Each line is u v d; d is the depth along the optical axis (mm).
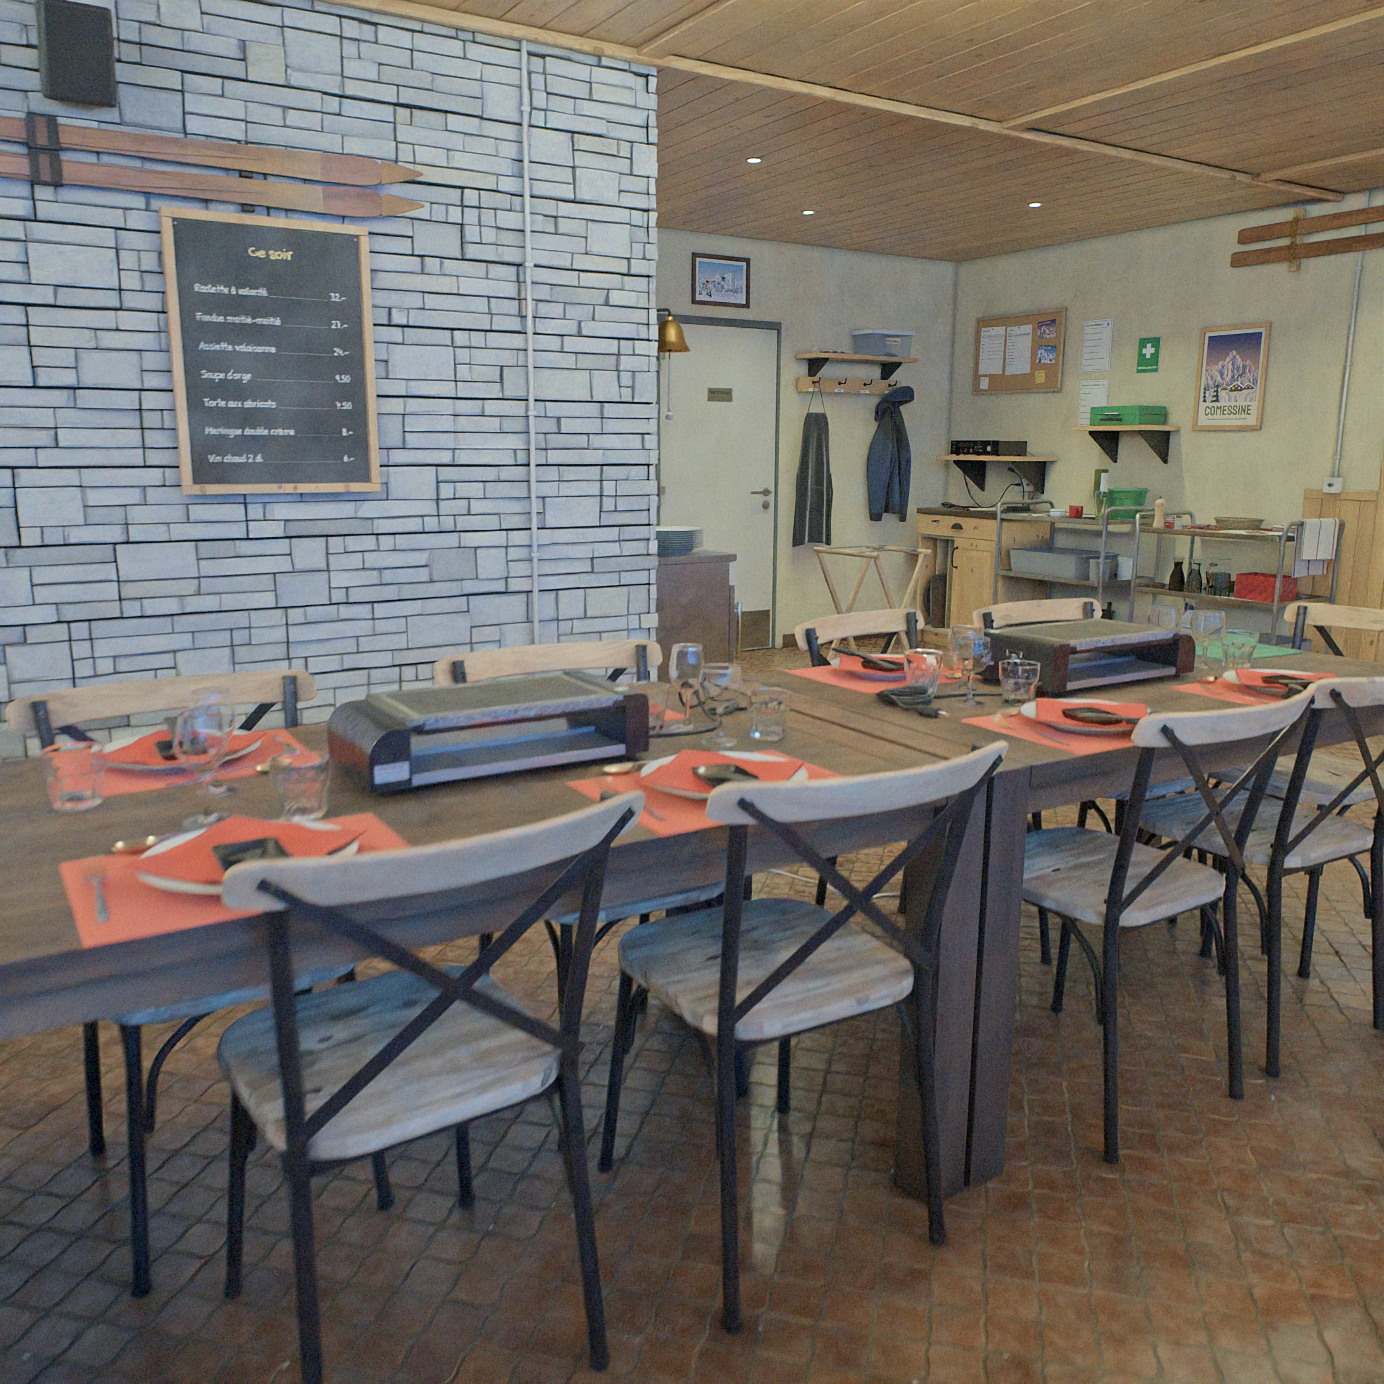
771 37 3591
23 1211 2015
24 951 1232
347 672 3590
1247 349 6228
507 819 1676
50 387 3075
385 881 1283
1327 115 4389
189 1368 1674
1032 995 2832
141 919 1316
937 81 4013
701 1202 2052
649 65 3751
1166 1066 2510
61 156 2980
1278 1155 2195
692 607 4563
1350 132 4624
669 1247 1934
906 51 3712
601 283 3823
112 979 1293
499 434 3734
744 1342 1730
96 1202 2042
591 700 1929
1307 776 3050
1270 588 5755
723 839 1666
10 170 2894
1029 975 2940
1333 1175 2134
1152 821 2676
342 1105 1410
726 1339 1736
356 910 1397
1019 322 7513
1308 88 4064
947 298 7950
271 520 3425
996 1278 1868
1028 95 4166
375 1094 1533
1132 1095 2396
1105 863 2402
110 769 1921
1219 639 3298
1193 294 6467
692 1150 2202
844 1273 1876
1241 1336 1745
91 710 2112
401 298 3499
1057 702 2351
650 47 3626
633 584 4098
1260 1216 2019
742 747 2084
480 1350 1713
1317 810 2909
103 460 3155
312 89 3261
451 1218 2004
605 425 3913
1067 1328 1760
